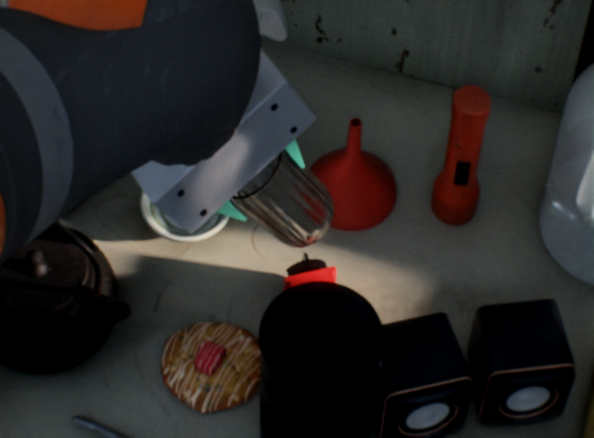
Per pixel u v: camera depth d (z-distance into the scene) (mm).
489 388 1246
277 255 1412
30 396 1306
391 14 1498
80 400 1305
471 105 1326
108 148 810
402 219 1443
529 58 1485
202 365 1309
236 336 1338
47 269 1290
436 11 1475
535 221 1446
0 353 1283
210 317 1365
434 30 1496
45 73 764
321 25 1542
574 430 1299
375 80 1558
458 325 1367
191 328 1346
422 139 1509
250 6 925
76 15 880
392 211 1449
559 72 1486
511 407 1275
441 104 1540
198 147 1004
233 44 890
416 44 1520
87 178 806
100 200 1448
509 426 1300
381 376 1235
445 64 1529
